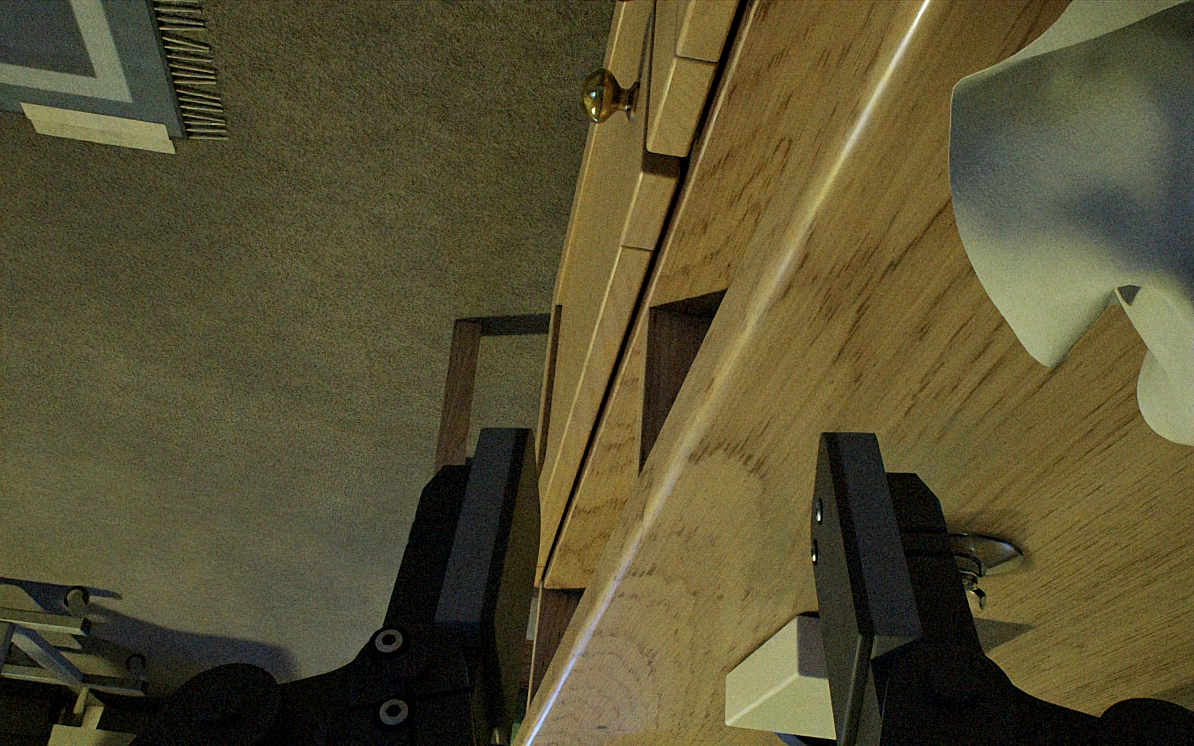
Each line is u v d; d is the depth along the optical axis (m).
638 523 0.373
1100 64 0.165
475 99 0.991
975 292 0.232
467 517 0.131
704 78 0.409
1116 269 0.155
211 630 2.773
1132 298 0.173
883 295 0.236
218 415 1.637
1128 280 0.154
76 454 1.825
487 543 0.127
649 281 0.536
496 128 1.022
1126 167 0.160
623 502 0.762
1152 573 0.362
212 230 1.213
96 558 2.327
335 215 1.167
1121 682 0.475
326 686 0.116
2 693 3.824
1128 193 0.158
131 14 0.931
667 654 0.505
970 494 0.321
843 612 0.123
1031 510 0.327
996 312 0.238
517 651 0.135
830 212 0.213
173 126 1.055
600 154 0.817
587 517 0.793
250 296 1.328
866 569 0.120
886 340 0.252
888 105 0.187
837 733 0.127
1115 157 0.161
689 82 0.412
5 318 1.435
